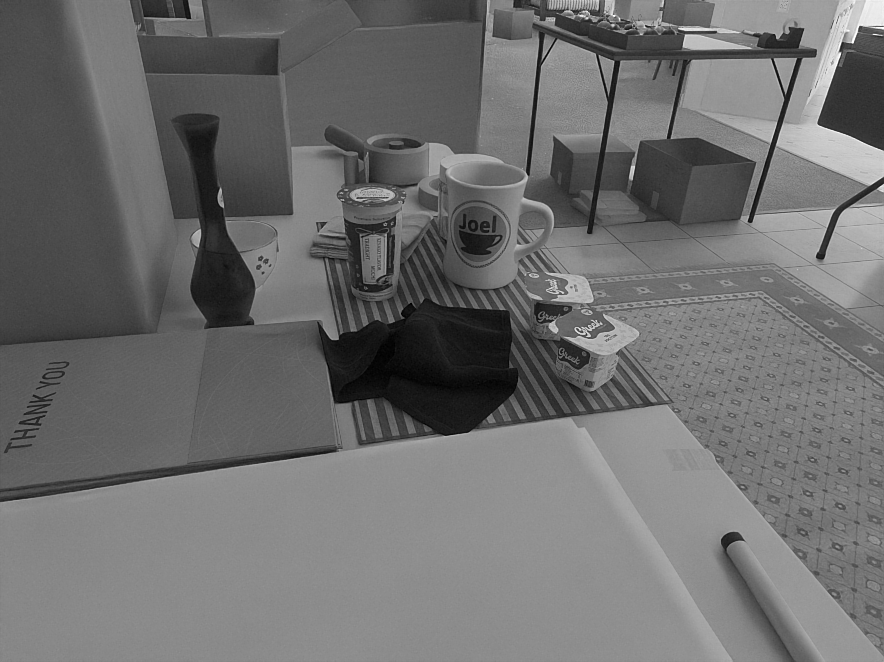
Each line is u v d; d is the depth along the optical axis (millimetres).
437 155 1172
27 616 343
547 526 404
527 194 3206
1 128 498
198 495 416
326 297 712
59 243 550
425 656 330
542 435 479
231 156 851
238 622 342
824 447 1669
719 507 471
